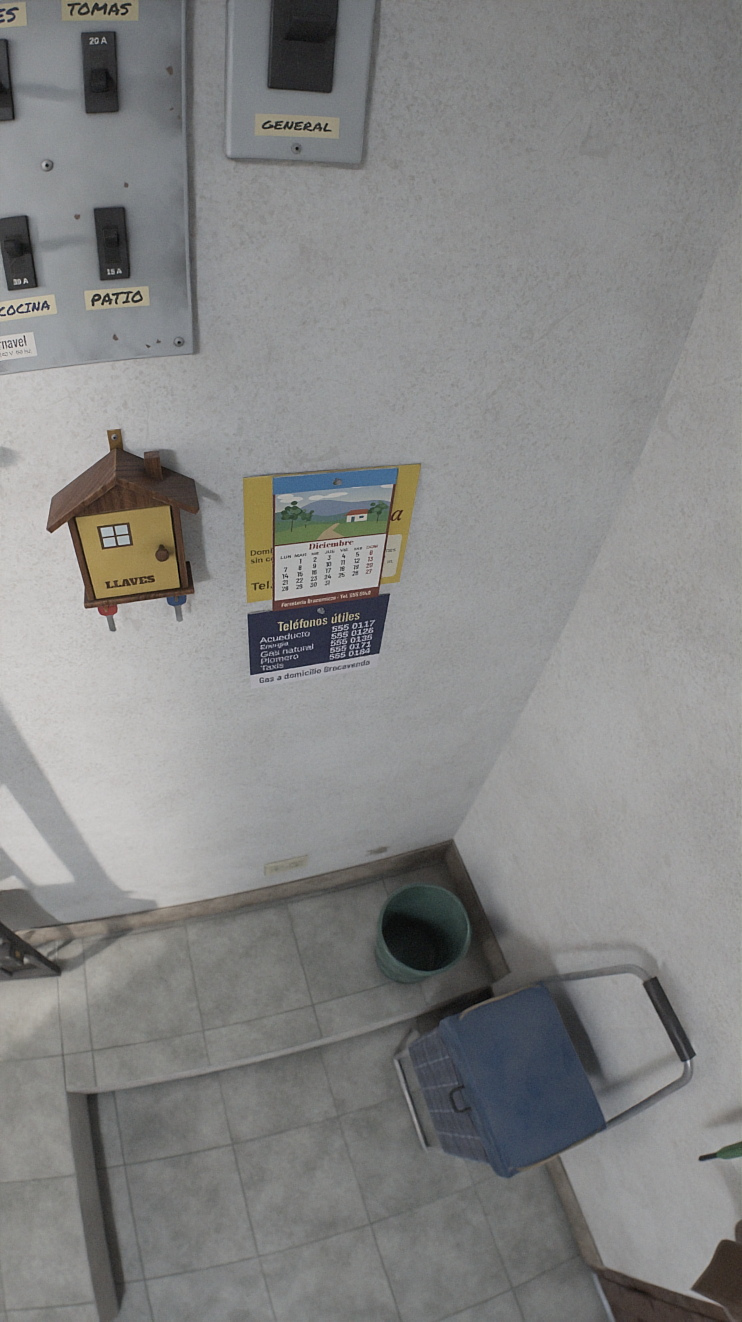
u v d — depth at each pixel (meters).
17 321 0.431
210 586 0.721
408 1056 1.423
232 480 0.625
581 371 0.645
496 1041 0.941
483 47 0.376
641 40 0.383
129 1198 1.086
